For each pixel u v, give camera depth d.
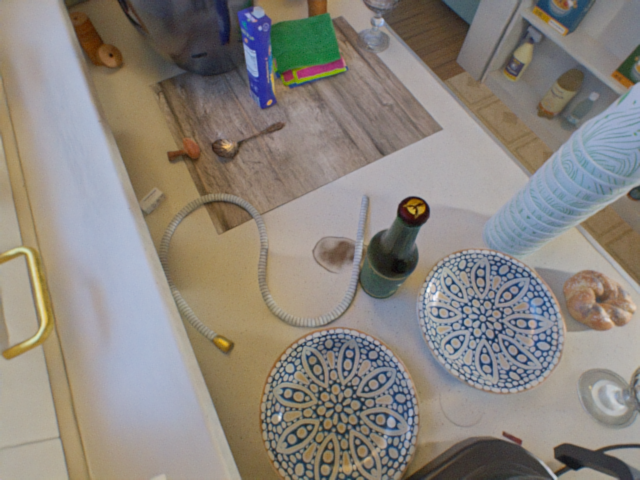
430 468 0.389
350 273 0.521
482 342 0.473
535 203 0.415
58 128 0.374
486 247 0.538
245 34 0.537
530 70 1.794
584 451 0.318
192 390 0.265
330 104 0.660
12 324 0.258
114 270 0.306
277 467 0.393
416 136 0.627
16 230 0.316
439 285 0.501
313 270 0.523
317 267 0.525
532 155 1.730
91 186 0.343
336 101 0.663
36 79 0.405
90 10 0.786
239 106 0.659
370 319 0.492
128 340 0.280
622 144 0.302
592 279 0.486
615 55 1.427
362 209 0.554
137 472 0.243
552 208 0.396
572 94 1.572
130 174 0.597
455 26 2.145
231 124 0.640
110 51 0.682
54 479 0.228
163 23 0.545
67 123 0.377
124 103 0.666
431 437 0.431
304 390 0.448
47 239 0.319
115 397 0.263
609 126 0.309
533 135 1.783
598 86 1.540
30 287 0.297
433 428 0.435
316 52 0.667
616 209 1.584
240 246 0.540
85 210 0.331
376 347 0.448
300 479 0.390
